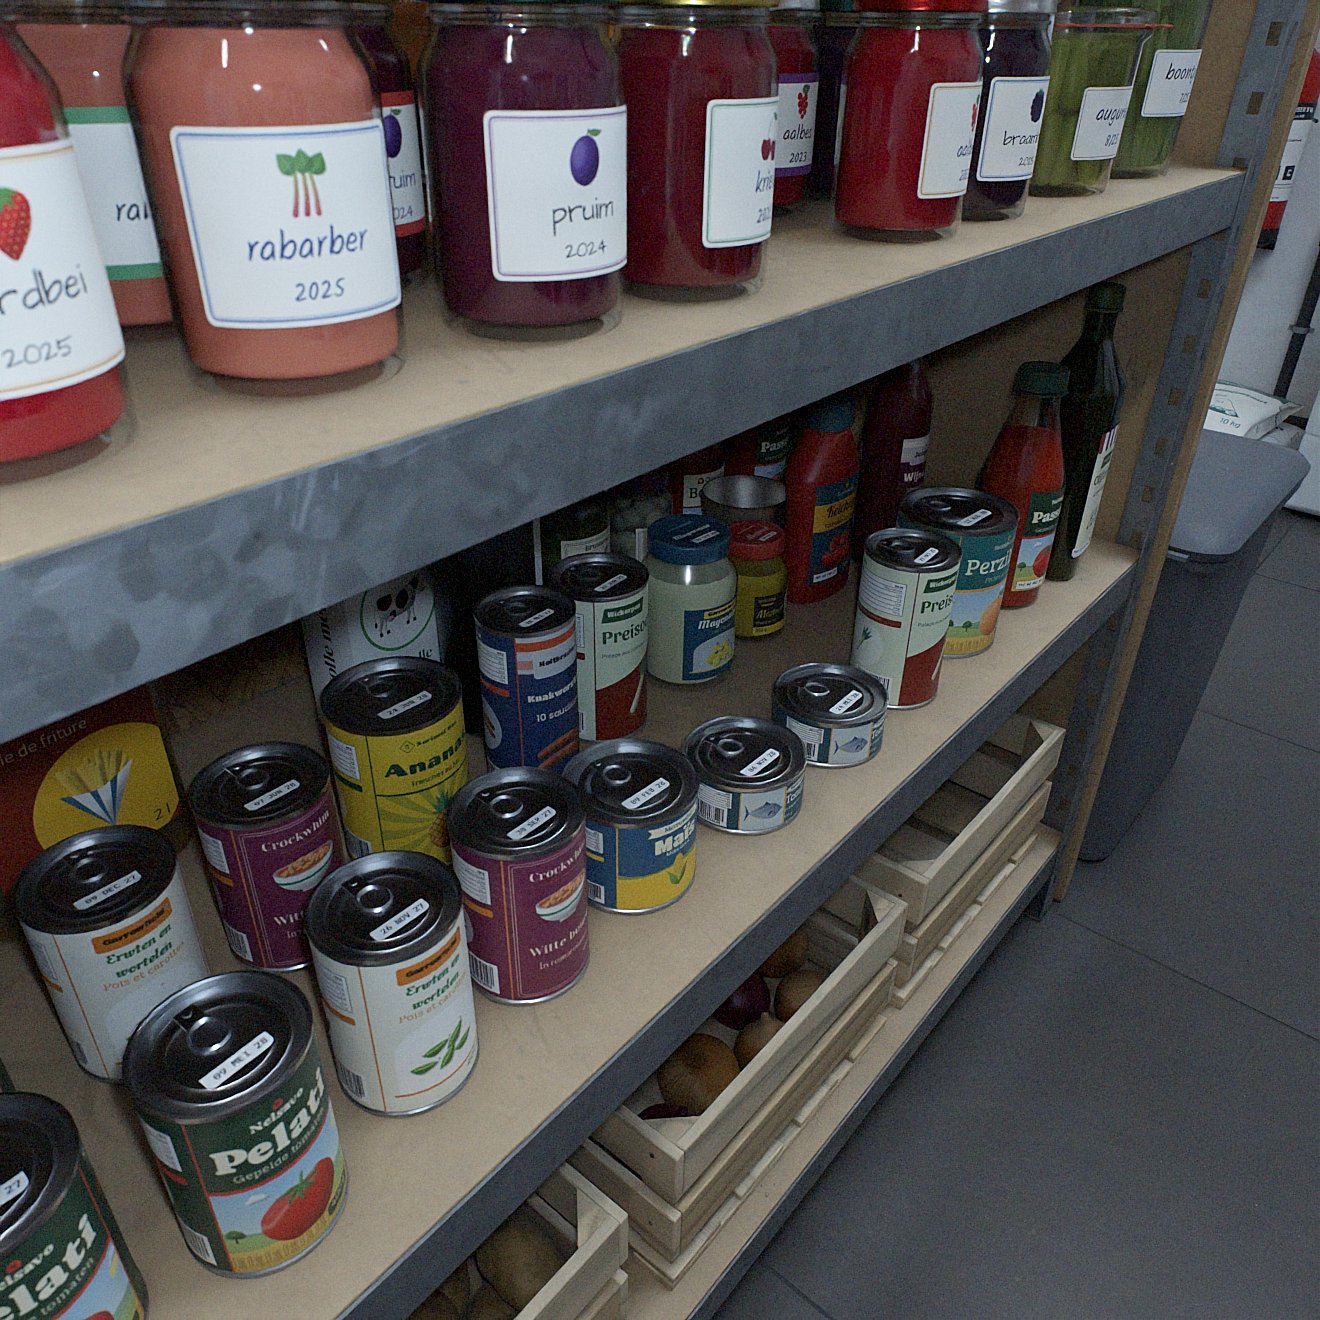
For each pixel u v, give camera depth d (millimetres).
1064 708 1239
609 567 772
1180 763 1612
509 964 564
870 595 801
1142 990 1234
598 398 365
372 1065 502
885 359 513
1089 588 1016
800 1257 964
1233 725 1701
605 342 399
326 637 747
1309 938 1307
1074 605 986
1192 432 1030
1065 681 1224
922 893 973
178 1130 402
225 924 596
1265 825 1490
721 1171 810
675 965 607
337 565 305
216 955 609
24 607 241
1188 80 797
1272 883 1390
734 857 685
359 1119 520
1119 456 1084
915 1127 1078
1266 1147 1063
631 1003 583
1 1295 361
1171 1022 1195
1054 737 1166
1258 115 886
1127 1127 1081
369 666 668
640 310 443
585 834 566
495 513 346
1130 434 1068
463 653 749
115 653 262
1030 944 1293
